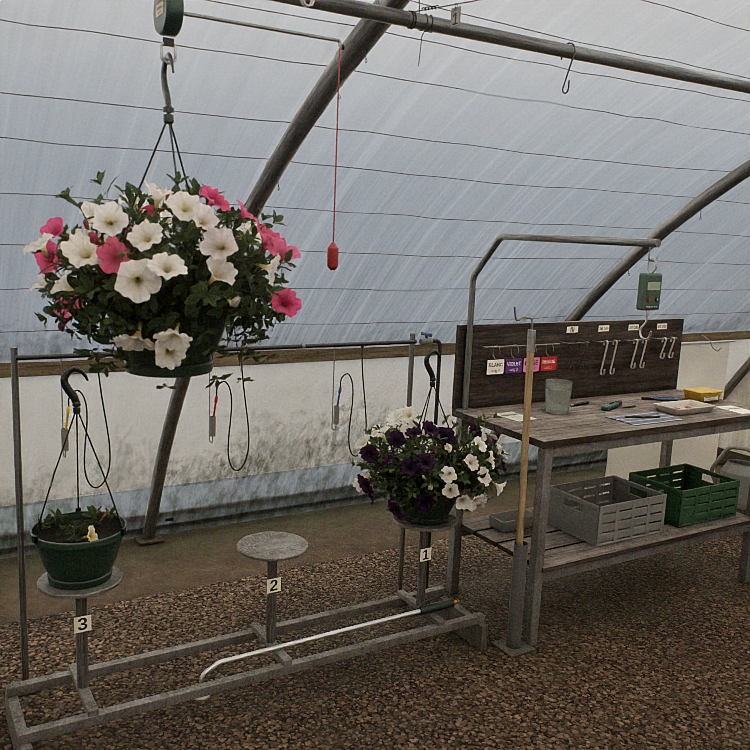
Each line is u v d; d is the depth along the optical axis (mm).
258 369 3622
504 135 2688
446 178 2867
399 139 2578
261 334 1690
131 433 3587
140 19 1849
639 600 3584
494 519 3466
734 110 2859
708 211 3716
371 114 2425
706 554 4146
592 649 3139
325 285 3285
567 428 3191
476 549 4084
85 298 1503
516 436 3101
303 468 4292
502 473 5179
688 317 4749
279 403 3859
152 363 1621
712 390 3849
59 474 3584
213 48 2000
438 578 3723
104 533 2404
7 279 2659
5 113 2048
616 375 3905
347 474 4489
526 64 2317
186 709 2643
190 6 1839
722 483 3688
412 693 2789
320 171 2646
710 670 3022
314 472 4352
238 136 2375
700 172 3335
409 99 2390
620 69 2449
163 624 3192
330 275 3239
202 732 2527
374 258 3231
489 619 3348
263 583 3594
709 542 4315
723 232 3971
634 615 3439
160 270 1392
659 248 3933
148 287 1418
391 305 3563
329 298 3371
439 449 2842
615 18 2168
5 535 3659
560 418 3362
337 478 4471
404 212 3000
